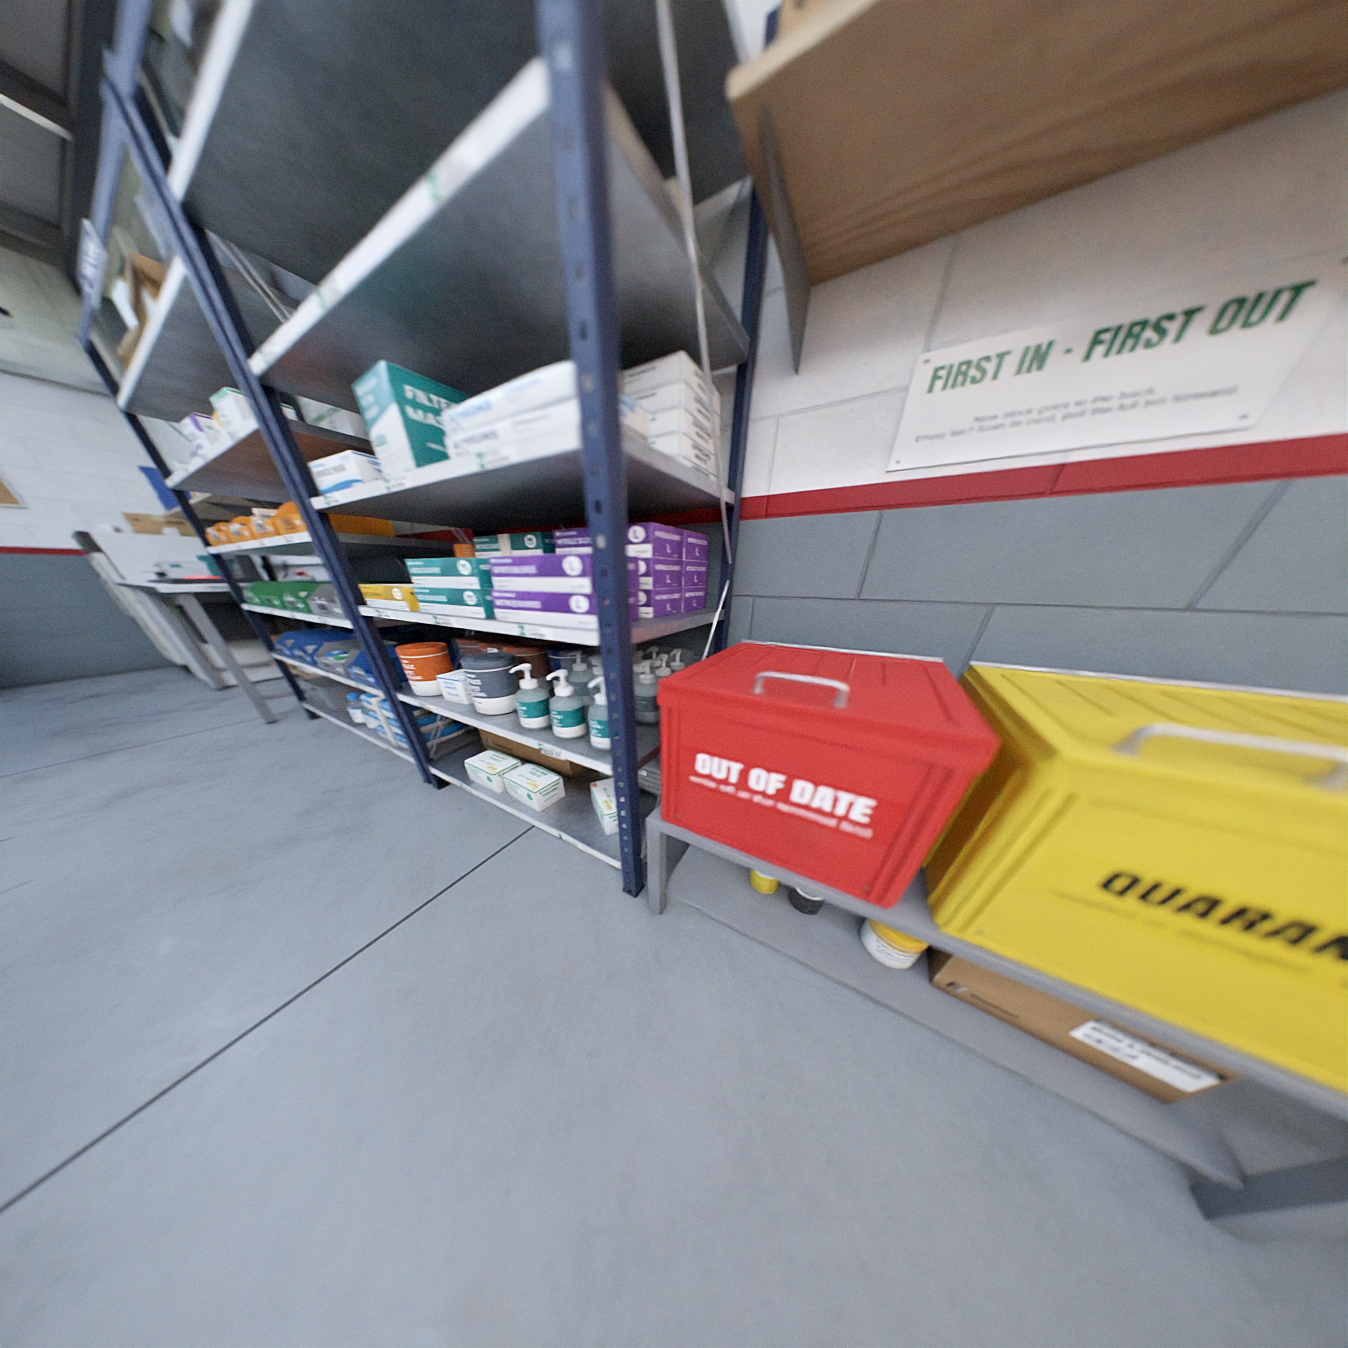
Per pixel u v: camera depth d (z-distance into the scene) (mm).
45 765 1375
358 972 664
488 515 855
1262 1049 318
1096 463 500
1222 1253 391
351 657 1241
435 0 365
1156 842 293
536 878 871
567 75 268
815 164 396
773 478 708
